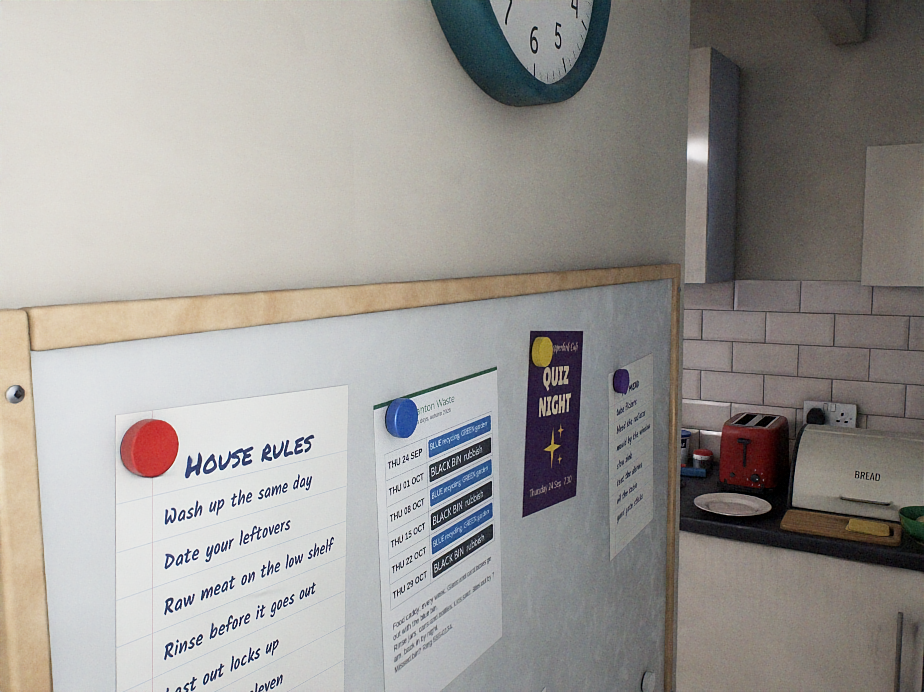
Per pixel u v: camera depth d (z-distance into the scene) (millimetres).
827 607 2049
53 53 317
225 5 388
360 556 484
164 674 367
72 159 326
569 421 728
